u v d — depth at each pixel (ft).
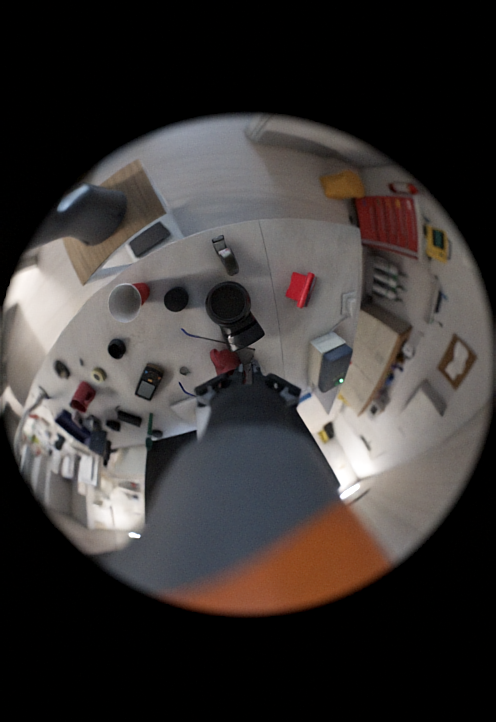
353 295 1.494
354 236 1.002
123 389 1.427
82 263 0.754
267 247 1.019
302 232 0.962
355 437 11.269
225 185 2.060
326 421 14.561
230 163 1.444
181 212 2.364
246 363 1.730
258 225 0.874
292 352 1.829
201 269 1.011
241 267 1.088
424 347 3.448
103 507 4.925
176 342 1.332
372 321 5.112
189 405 1.808
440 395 2.603
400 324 4.249
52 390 0.891
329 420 14.772
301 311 1.504
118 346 1.122
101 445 1.497
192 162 1.139
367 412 7.442
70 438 1.538
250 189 2.283
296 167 1.613
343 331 1.873
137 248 2.135
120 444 2.104
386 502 2.649
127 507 7.889
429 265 1.558
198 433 1.576
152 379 1.385
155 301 1.041
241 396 0.379
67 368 0.927
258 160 1.426
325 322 1.684
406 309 3.953
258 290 1.255
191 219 2.611
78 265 0.728
